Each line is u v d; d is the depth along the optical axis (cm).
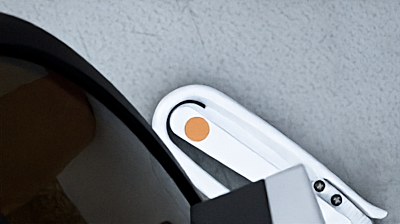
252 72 25.8
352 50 26.2
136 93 25.3
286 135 25.9
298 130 26.0
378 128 26.3
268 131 24.4
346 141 26.2
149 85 25.3
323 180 25.3
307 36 26.0
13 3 24.8
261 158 24.5
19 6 24.8
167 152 9.1
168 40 25.4
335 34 26.2
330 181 24.9
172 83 25.4
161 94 25.4
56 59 7.7
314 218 6.7
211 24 25.6
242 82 25.7
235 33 25.7
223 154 24.3
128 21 25.3
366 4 26.3
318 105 26.1
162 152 9.1
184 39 25.5
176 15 25.5
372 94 26.3
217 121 24.8
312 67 26.0
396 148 26.4
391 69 26.4
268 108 25.8
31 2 24.8
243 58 25.7
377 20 26.4
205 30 25.6
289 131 25.9
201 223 7.4
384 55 26.4
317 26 26.1
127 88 25.2
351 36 26.2
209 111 24.8
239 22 25.7
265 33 25.8
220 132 24.3
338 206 25.3
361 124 26.2
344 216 24.8
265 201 7.3
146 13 25.3
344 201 25.4
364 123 26.3
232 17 25.7
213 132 24.3
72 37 25.0
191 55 25.5
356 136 26.2
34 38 7.5
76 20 25.0
